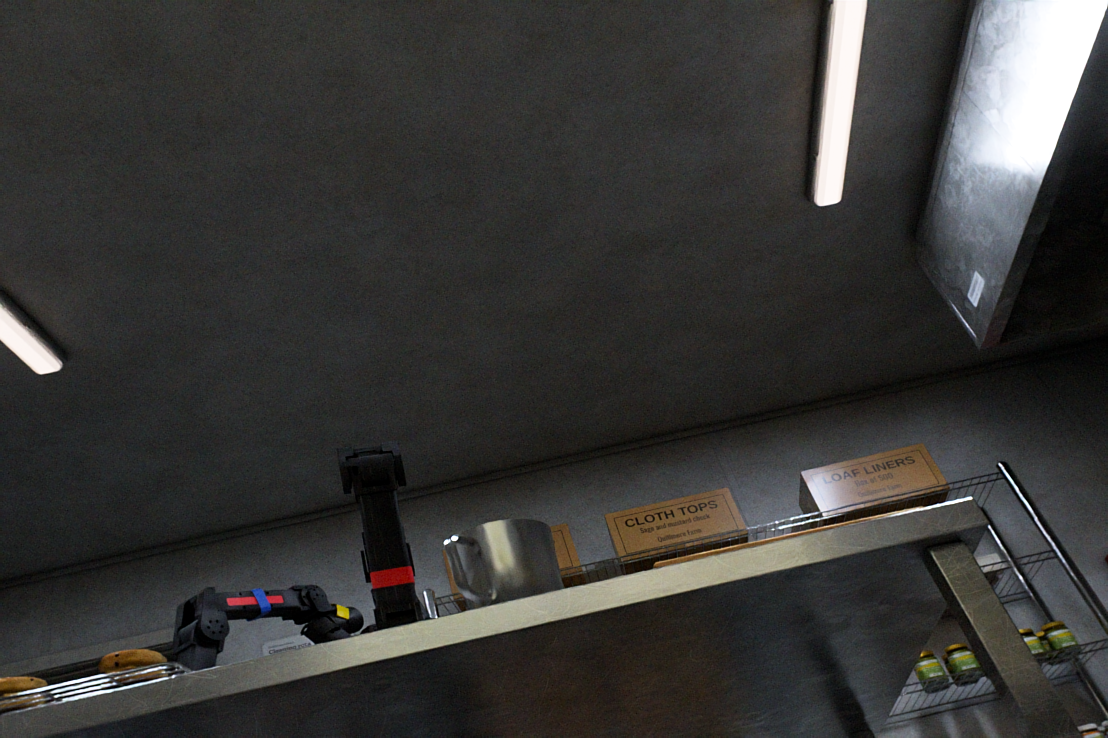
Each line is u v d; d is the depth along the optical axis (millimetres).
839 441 4040
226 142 2479
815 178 2962
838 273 3438
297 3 2206
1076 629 3482
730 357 3746
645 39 2469
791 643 1370
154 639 3832
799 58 2615
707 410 4040
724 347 3681
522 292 3189
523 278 3133
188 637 1927
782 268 3352
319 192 2674
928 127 2926
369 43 2325
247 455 3656
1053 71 2261
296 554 4004
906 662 1576
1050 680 3369
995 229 2742
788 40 2559
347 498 4060
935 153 3012
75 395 3178
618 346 3543
